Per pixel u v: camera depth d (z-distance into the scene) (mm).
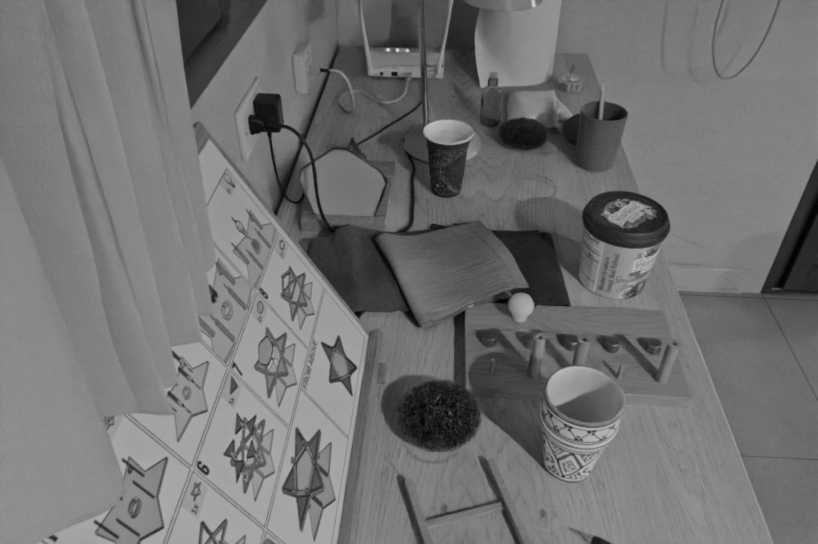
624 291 933
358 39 1686
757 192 1903
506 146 1282
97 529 414
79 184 318
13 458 321
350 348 785
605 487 711
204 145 668
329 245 978
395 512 685
